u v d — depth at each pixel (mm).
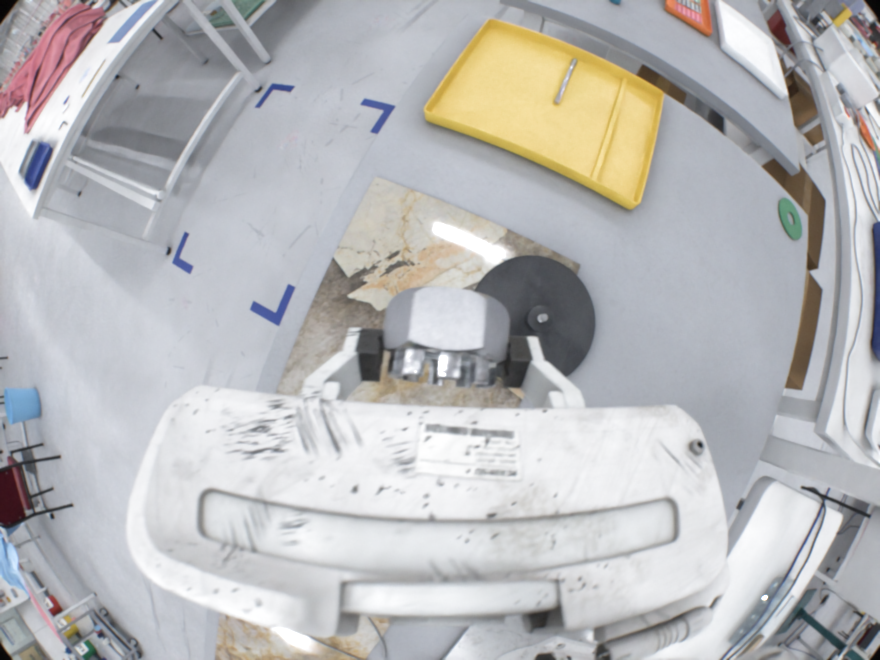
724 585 67
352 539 77
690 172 386
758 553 374
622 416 109
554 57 399
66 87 500
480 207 402
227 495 79
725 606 373
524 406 393
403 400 399
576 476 92
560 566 73
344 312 406
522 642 373
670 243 387
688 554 69
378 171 411
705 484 86
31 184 468
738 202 379
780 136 371
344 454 93
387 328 143
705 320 381
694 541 72
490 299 129
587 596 64
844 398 286
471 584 58
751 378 373
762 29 368
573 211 395
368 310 404
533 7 419
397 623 66
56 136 475
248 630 405
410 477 90
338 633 72
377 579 67
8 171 542
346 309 406
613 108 389
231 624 408
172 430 86
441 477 90
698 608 64
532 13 464
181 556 55
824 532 351
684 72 387
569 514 84
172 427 87
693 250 384
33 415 1261
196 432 89
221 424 94
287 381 408
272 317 1220
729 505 368
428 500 85
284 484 83
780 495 376
